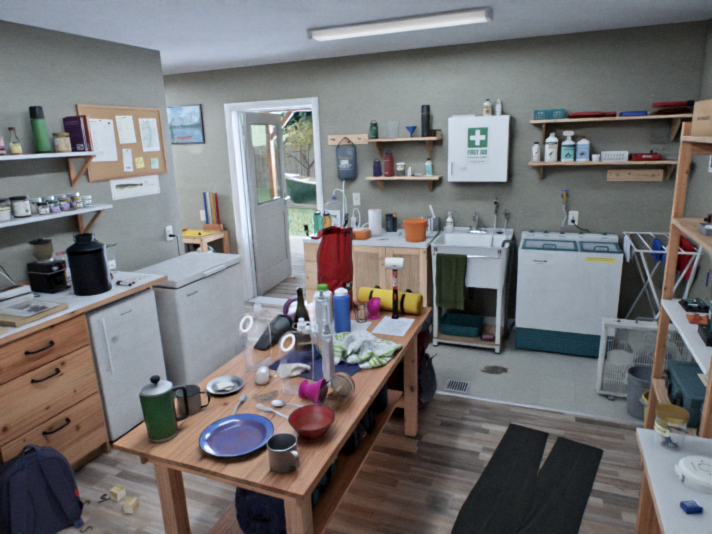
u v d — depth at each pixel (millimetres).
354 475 2182
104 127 3322
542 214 4055
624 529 2139
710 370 1590
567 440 2759
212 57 4203
